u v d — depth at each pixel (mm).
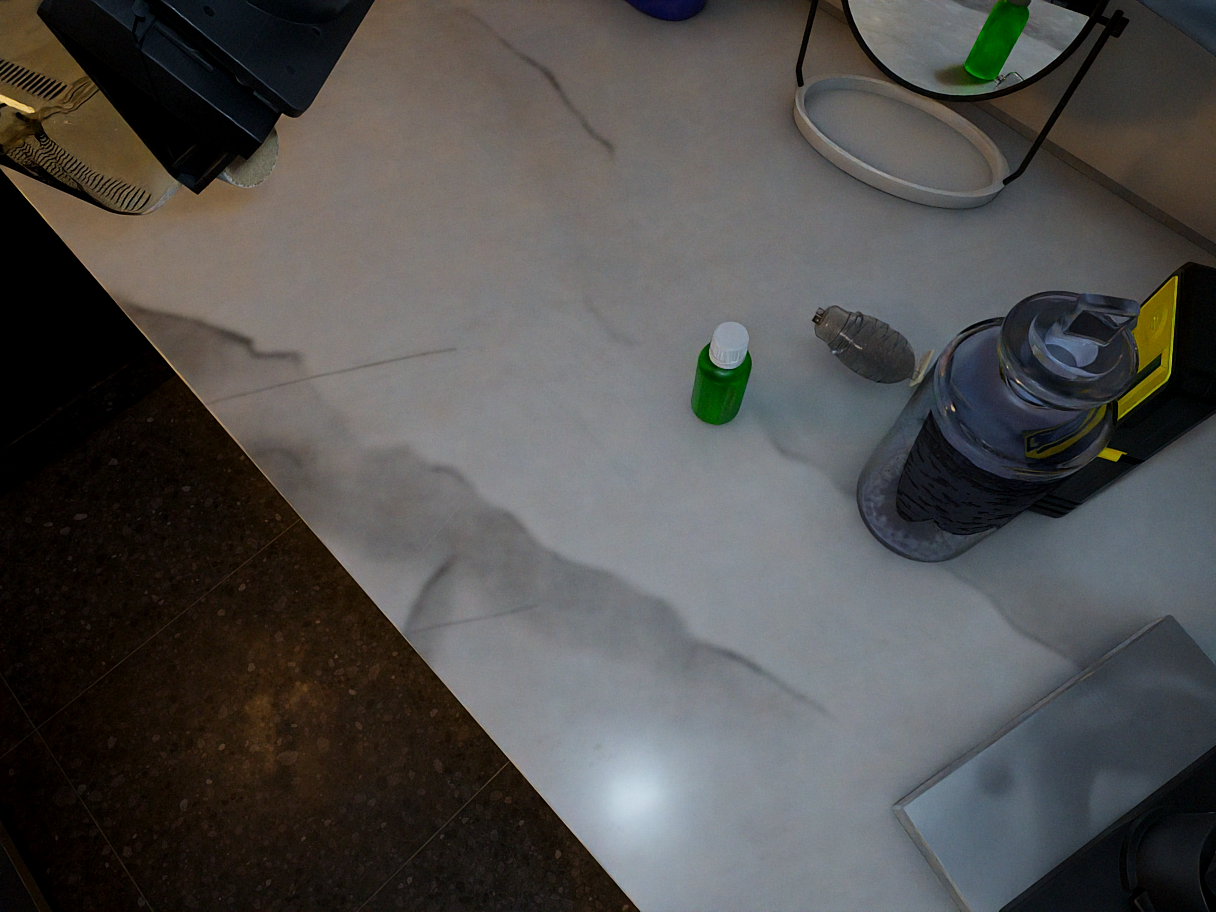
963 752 460
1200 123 553
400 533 516
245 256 607
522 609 495
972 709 469
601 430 545
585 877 1284
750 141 650
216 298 591
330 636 1444
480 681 478
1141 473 529
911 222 615
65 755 1365
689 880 434
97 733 1379
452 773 1349
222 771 1353
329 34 274
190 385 562
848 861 437
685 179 634
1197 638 485
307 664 1424
